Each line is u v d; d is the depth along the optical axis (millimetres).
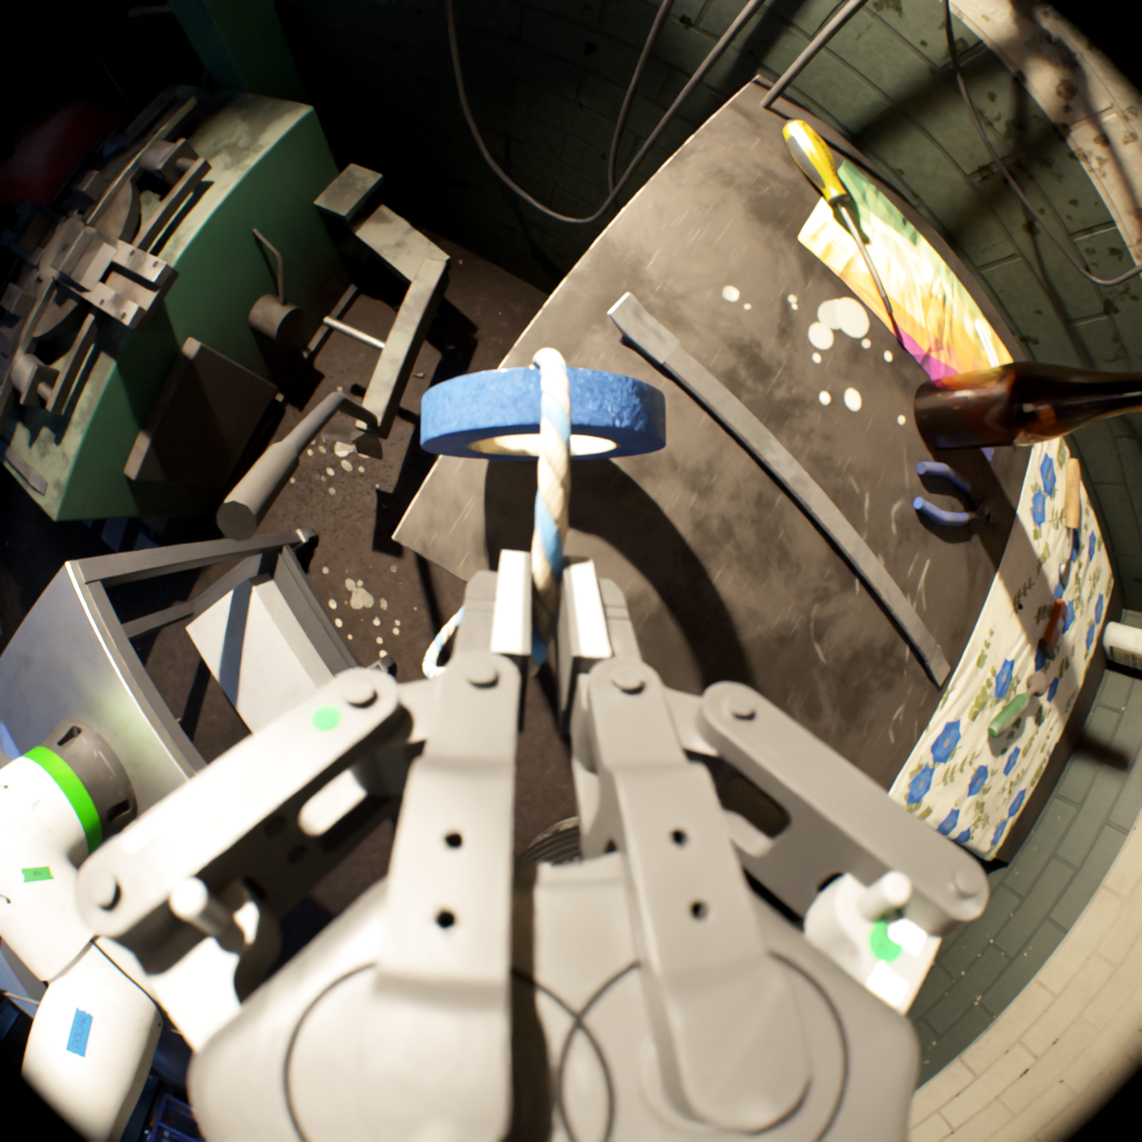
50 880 171
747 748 65
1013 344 384
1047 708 497
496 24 322
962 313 359
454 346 1098
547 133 537
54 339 379
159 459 626
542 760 1302
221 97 358
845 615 370
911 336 347
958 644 412
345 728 58
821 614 364
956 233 334
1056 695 499
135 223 357
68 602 305
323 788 53
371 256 835
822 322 329
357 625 1154
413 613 1178
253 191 466
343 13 297
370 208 714
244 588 793
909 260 337
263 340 792
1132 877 305
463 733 61
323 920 1250
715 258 305
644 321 297
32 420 393
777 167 301
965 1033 405
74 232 265
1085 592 487
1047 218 217
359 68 442
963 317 360
